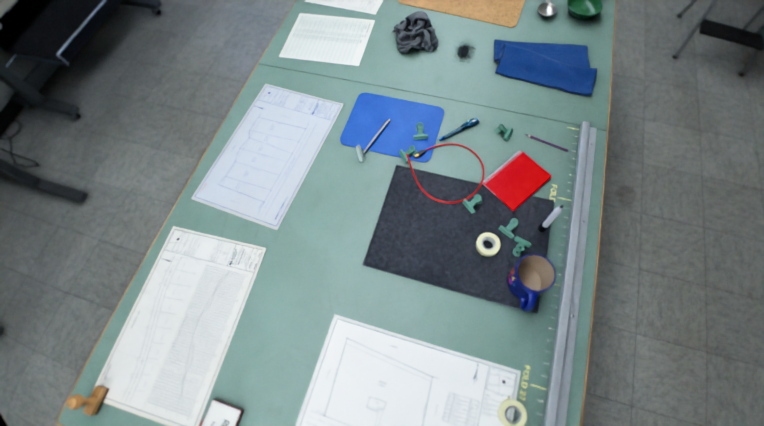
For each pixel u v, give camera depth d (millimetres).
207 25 2633
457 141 1027
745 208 1809
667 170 1924
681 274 1699
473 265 876
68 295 1851
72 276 1893
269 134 1079
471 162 997
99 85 2459
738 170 1897
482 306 840
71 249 1959
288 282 892
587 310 820
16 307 1840
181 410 788
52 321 1799
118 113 2341
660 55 2251
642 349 1579
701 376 1518
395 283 875
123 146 2226
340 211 962
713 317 1611
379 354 811
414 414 758
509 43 1160
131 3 2645
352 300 865
